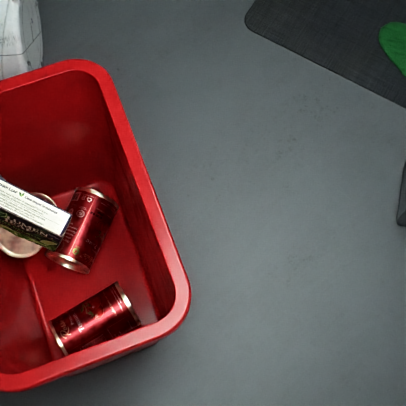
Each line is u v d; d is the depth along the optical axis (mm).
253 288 993
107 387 939
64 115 847
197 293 989
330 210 1039
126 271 989
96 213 949
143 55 1132
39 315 959
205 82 1116
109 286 928
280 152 1073
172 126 1085
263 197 1045
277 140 1080
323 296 991
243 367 952
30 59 883
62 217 622
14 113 802
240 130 1085
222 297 987
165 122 1088
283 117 1095
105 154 945
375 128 1091
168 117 1091
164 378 945
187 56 1133
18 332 841
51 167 952
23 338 849
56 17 1155
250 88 1113
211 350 960
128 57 1130
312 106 1104
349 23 1161
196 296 987
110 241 1005
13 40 826
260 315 979
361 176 1061
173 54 1134
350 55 1138
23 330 865
